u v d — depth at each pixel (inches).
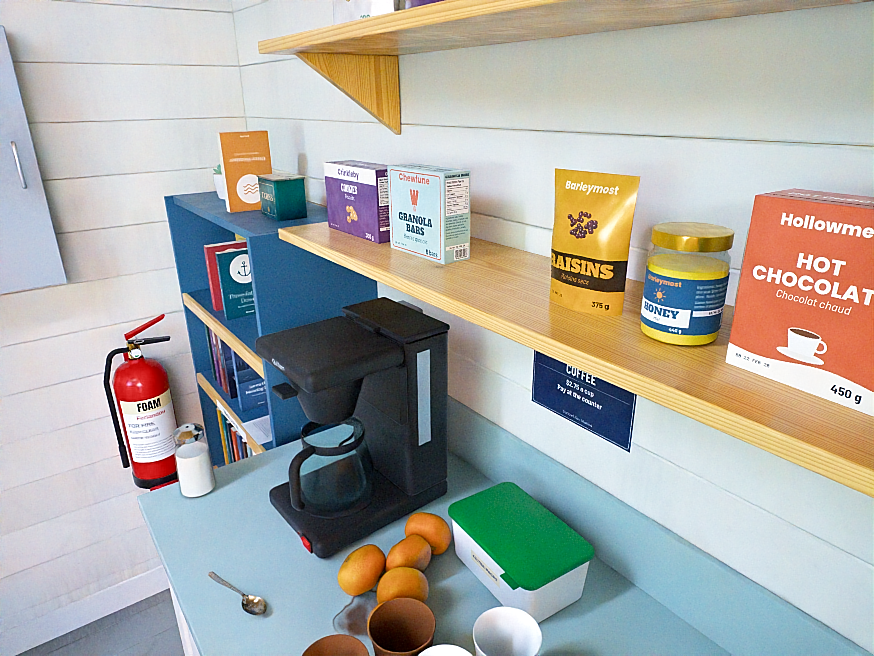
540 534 34.12
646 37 27.44
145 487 69.85
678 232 21.59
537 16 23.01
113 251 66.14
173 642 73.51
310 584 35.49
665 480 32.26
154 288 69.81
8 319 62.12
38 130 59.10
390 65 42.94
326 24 50.53
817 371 18.52
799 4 20.80
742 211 25.66
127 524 76.02
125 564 77.39
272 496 41.20
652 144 28.41
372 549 34.56
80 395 68.36
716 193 26.41
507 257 35.36
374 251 37.16
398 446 40.02
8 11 55.25
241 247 62.30
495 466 43.97
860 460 15.42
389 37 30.18
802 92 22.80
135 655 71.85
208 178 69.88
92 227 64.27
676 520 32.26
